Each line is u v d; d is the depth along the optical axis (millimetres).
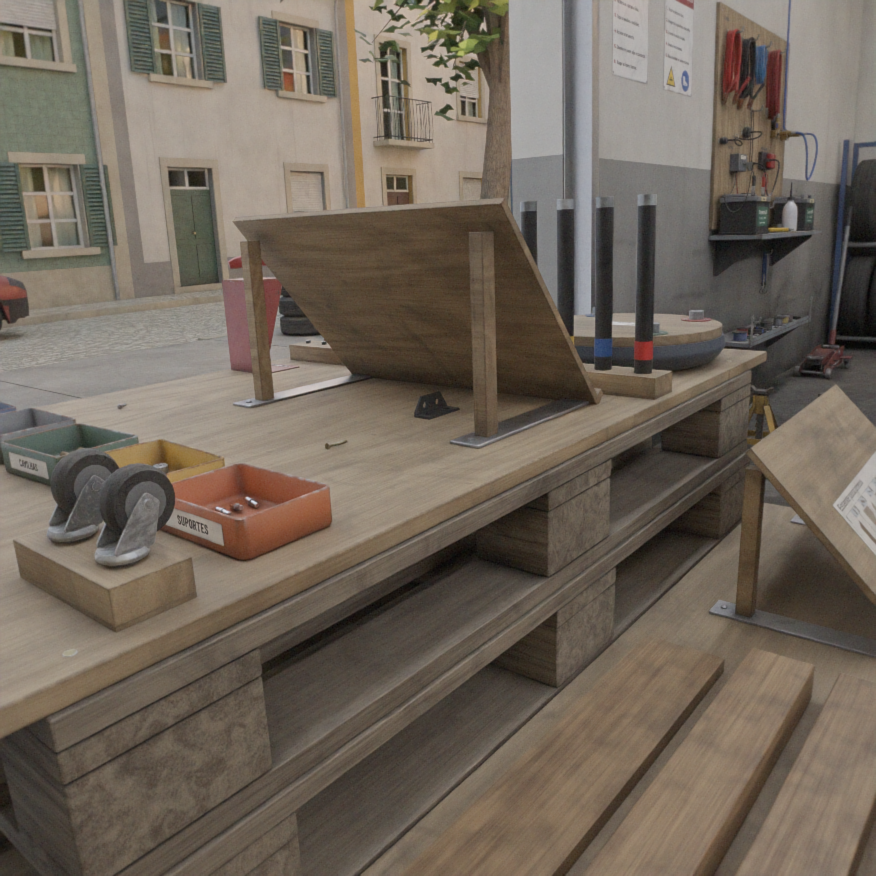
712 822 623
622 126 2816
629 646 976
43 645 463
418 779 748
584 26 2423
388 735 649
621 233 2918
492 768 765
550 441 862
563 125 2501
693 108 3298
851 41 5307
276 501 682
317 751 589
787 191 4520
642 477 1162
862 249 5853
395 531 635
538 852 634
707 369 1238
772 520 1361
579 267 2629
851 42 5310
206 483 680
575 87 2490
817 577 1138
